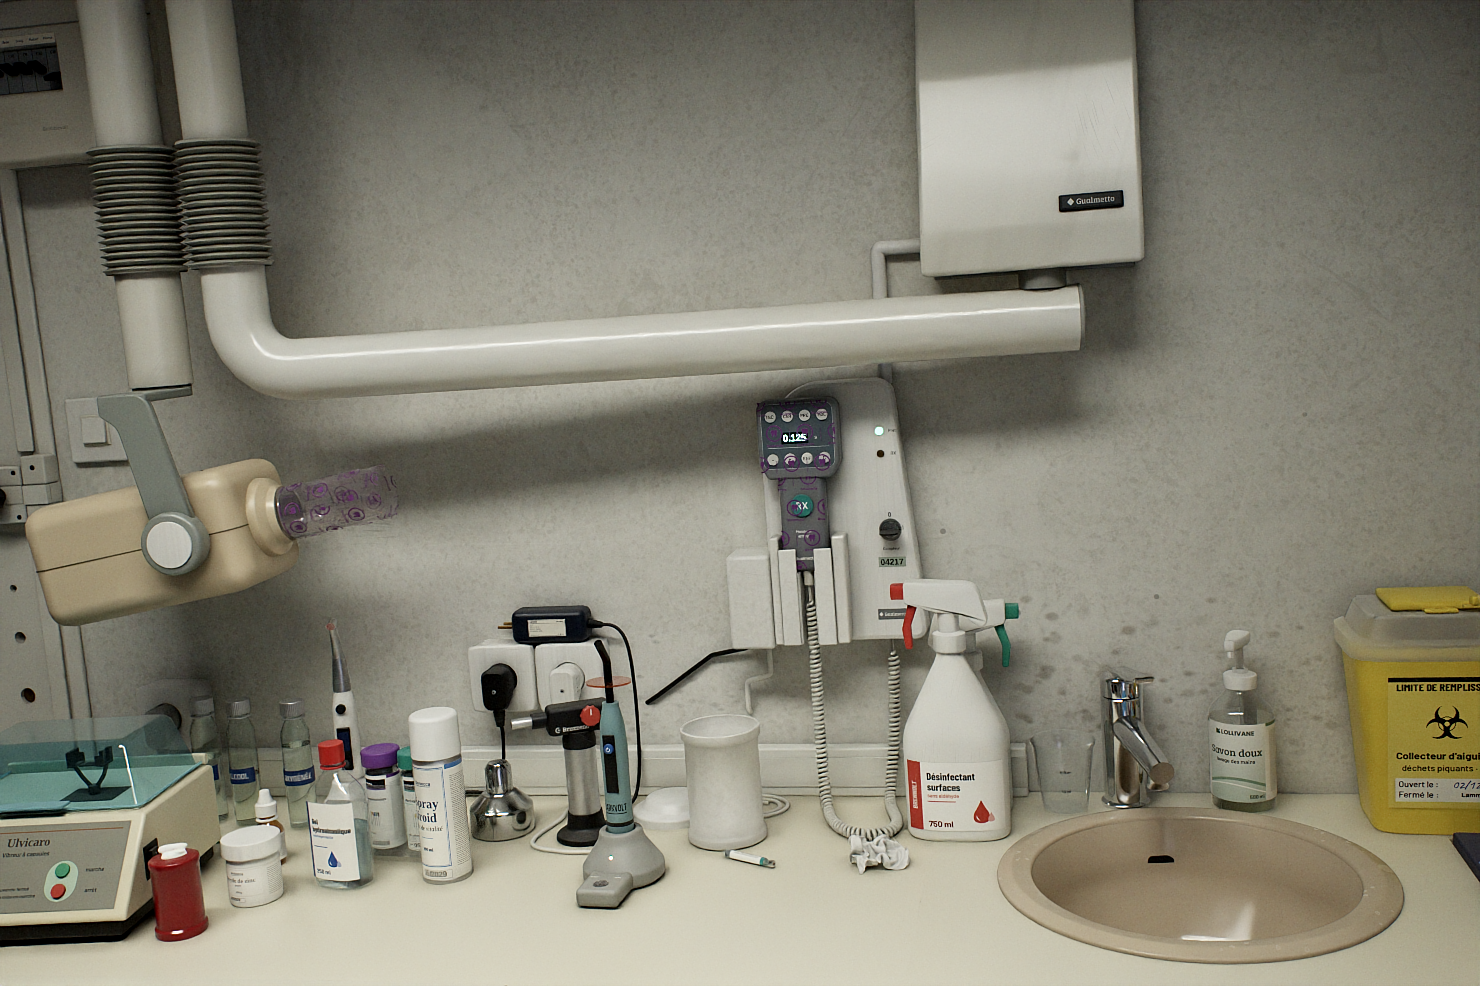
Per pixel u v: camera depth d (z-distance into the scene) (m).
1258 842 1.525
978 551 1.655
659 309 1.690
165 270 1.613
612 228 1.688
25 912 1.451
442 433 1.767
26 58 1.732
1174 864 1.565
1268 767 1.562
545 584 1.769
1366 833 1.499
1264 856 1.522
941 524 1.660
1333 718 1.603
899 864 1.484
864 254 1.633
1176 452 1.596
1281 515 1.583
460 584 1.791
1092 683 1.651
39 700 1.937
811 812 1.664
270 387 1.613
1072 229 1.470
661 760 1.746
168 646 1.886
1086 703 1.656
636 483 1.726
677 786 1.747
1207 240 1.558
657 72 1.651
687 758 1.578
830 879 1.472
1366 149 1.514
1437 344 1.527
